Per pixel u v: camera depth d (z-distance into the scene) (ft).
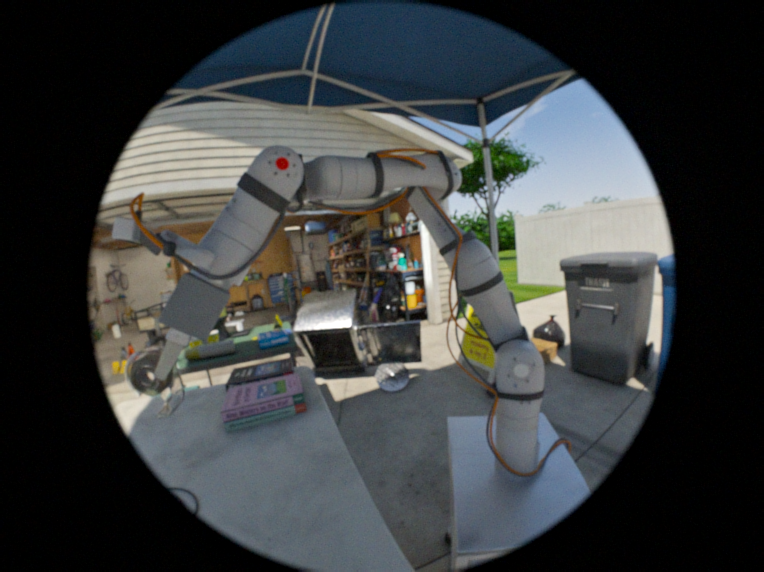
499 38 3.645
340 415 6.161
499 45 3.814
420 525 3.174
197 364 4.027
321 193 1.317
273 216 1.140
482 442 2.162
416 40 3.757
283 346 4.617
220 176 8.640
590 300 5.878
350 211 1.609
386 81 4.515
